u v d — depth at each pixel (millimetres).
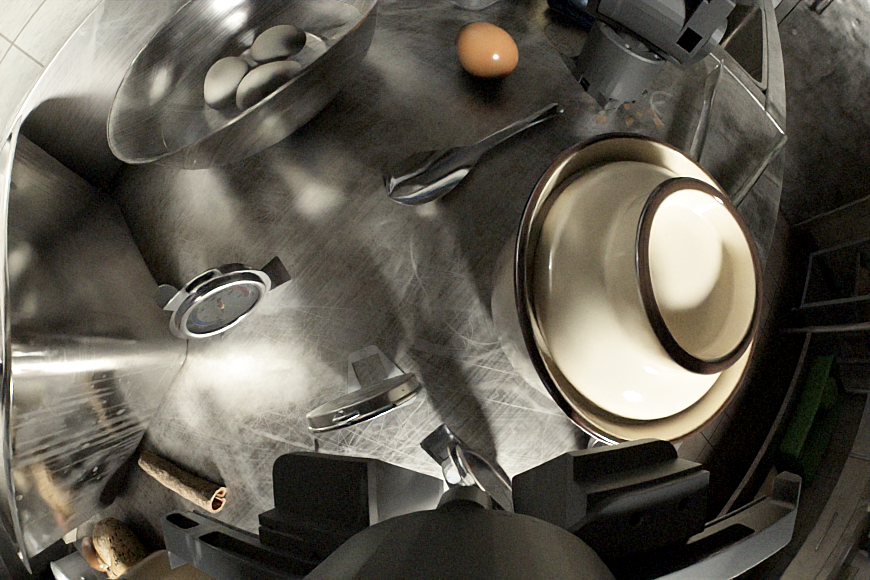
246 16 188
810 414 508
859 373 429
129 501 178
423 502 98
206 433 182
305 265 192
